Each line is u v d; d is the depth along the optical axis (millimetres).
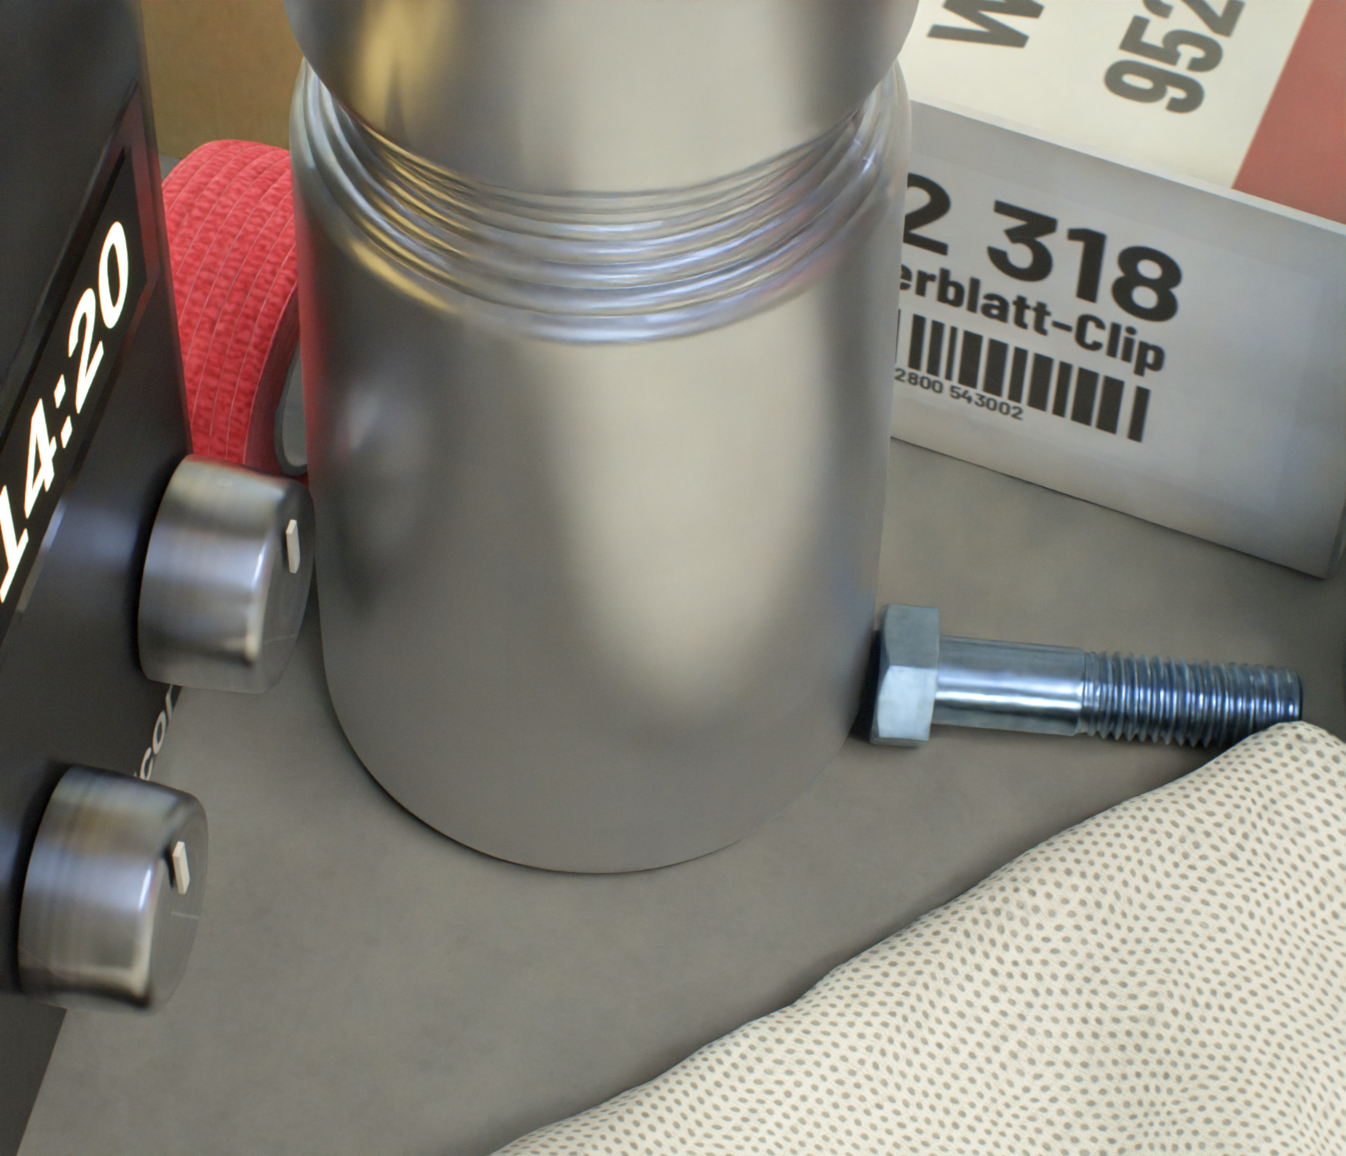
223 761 519
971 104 498
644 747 482
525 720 478
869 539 485
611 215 413
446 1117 486
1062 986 484
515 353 425
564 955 501
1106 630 535
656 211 413
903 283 528
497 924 504
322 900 506
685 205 414
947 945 487
